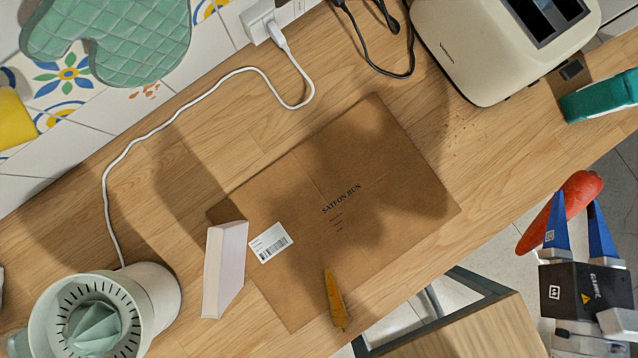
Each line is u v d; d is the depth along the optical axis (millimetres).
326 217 663
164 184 669
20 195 633
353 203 664
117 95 559
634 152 1532
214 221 662
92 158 671
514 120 677
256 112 676
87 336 451
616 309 329
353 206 664
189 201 668
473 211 669
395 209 664
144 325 475
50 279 661
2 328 656
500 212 669
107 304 491
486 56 543
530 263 1510
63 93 475
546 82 680
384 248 661
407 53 681
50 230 665
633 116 678
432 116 676
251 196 664
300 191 665
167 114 675
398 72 680
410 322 1498
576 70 515
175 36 415
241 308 660
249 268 658
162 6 361
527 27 527
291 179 666
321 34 682
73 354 499
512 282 1506
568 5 507
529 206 670
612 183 1526
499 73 545
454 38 581
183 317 659
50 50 320
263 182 665
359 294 662
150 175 670
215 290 470
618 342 364
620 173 1528
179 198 668
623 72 534
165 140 673
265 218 662
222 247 473
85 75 472
